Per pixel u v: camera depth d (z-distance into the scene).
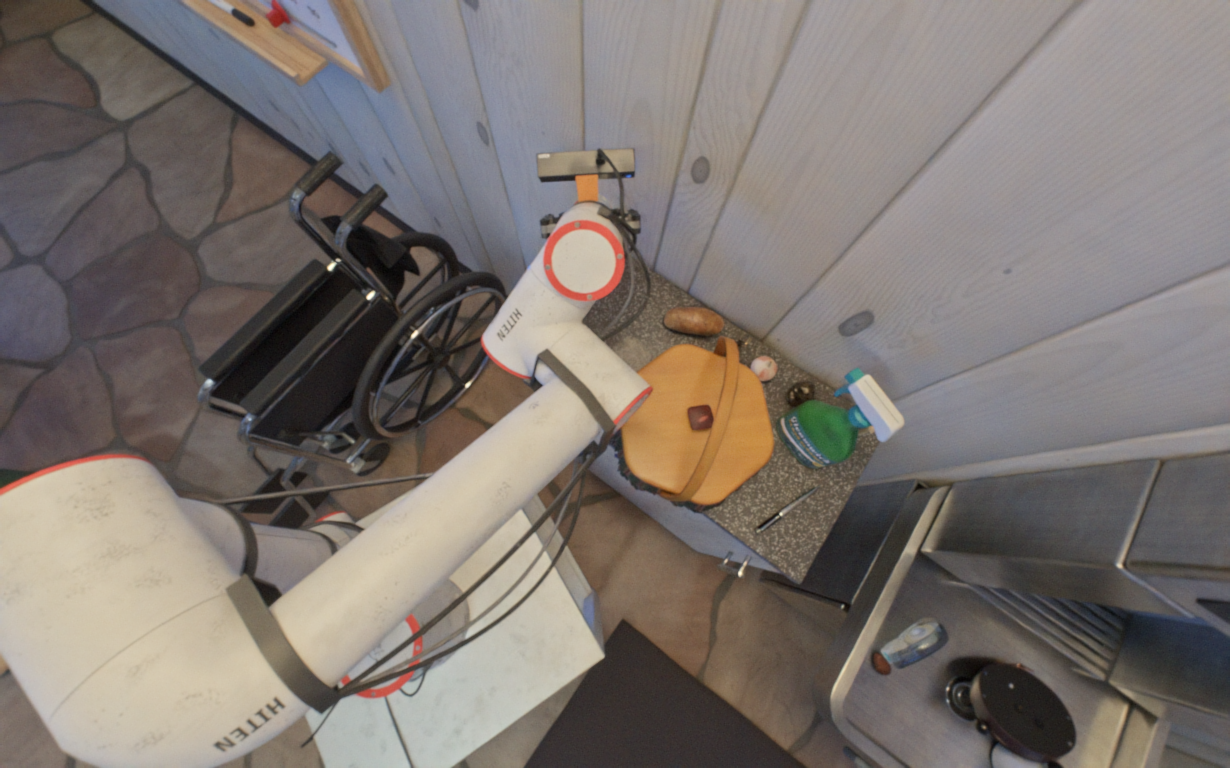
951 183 0.477
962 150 0.447
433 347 1.514
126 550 0.335
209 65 1.815
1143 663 0.787
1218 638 0.723
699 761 1.476
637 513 1.687
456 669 0.857
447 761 0.817
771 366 0.873
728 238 0.754
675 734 1.494
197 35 1.610
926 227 0.531
